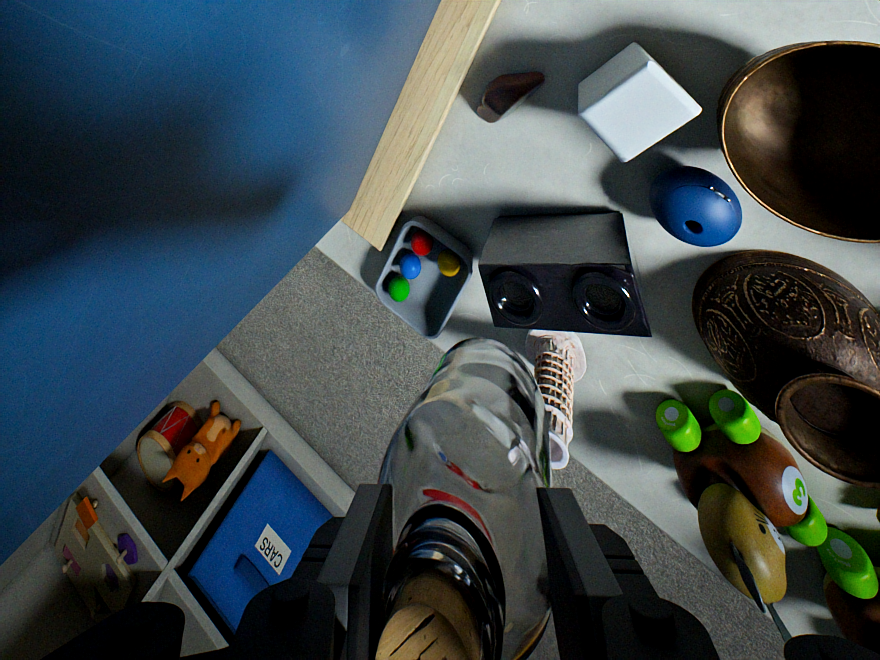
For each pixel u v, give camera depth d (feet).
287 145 0.821
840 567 0.983
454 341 1.446
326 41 0.768
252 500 3.517
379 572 0.236
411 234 1.475
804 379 0.842
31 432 0.536
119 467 4.119
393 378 3.482
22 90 0.339
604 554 0.235
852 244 1.009
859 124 0.922
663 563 2.726
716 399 1.113
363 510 0.257
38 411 0.530
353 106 1.058
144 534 3.065
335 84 0.894
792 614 1.098
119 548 3.101
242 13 0.531
